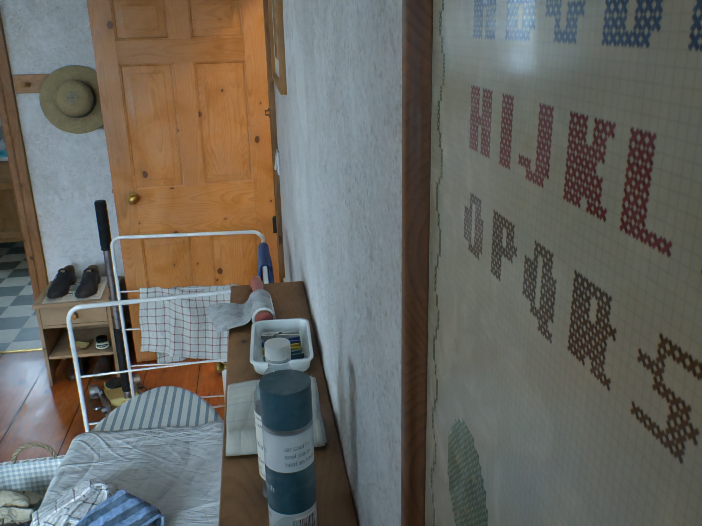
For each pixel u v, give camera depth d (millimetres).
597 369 191
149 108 3406
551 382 223
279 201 2804
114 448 1548
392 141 482
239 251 3737
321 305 1172
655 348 162
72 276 3675
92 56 3456
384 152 514
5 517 1694
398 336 509
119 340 2895
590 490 200
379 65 510
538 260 226
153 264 3660
